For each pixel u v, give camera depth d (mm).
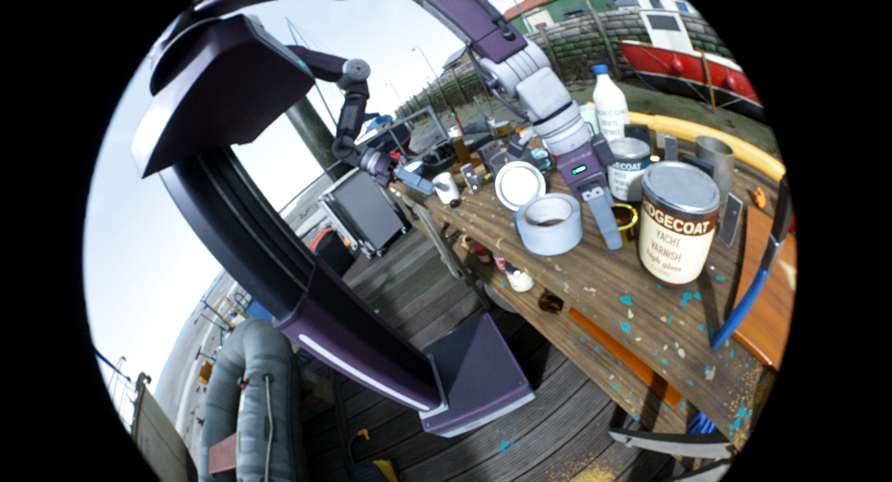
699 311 141
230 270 315
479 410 693
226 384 1063
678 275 168
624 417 545
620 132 347
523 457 645
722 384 69
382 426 1019
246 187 383
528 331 1082
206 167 257
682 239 143
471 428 806
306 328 413
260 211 410
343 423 1114
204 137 209
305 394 1173
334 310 514
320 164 2786
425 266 1918
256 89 233
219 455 474
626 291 227
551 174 504
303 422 1217
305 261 509
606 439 525
